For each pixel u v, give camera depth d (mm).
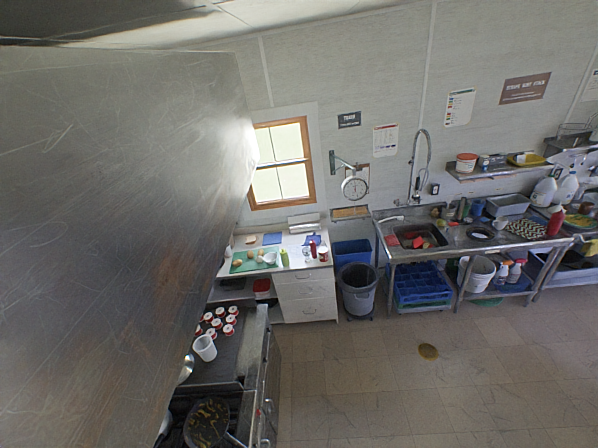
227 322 1857
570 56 1905
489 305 2644
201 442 1277
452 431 1878
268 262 2253
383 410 2047
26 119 264
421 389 2127
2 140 241
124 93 414
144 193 433
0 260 229
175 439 1517
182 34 1331
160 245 459
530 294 2481
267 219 2732
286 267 2261
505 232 2242
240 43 1864
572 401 1917
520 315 2523
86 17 718
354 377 2281
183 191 563
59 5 586
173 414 1633
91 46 1199
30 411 238
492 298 2707
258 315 1867
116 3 644
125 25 900
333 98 2068
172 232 502
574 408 1882
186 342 504
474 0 1728
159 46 1618
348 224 2767
